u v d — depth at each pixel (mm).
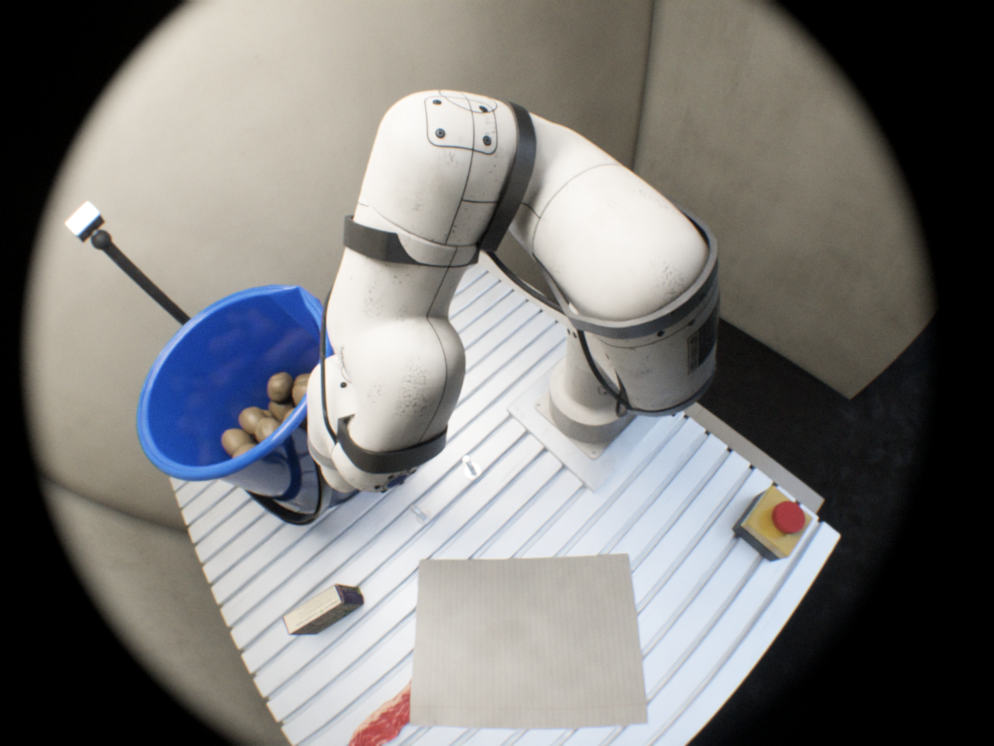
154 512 917
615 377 396
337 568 580
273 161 682
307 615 480
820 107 933
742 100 1097
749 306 1574
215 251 701
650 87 1296
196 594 880
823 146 997
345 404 316
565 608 509
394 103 773
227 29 510
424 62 760
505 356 738
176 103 525
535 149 216
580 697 449
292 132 675
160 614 718
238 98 583
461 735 443
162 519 948
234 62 547
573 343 464
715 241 198
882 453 1313
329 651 524
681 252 191
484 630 508
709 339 253
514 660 483
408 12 676
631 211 199
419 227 215
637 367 248
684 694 431
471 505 602
